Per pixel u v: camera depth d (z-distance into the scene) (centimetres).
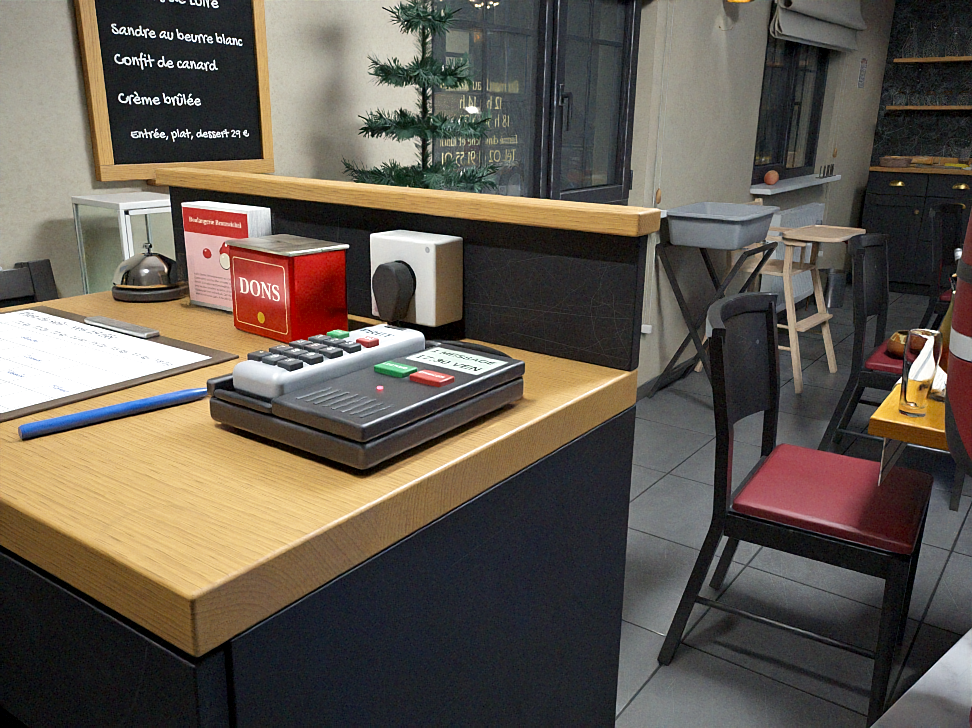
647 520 276.7
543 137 298.1
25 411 62.1
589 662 78.9
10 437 58.1
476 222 80.9
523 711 69.7
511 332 81.3
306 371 58.6
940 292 622.1
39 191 156.7
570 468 68.8
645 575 244.1
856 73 587.3
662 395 399.1
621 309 73.9
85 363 73.5
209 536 45.2
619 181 349.0
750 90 434.5
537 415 63.8
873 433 154.3
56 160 158.2
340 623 48.8
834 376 432.8
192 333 84.9
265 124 191.9
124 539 44.8
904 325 539.7
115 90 163.6
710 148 406.6
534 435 63.1
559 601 71.5
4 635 53.4
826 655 210.3
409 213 85.4
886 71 647.4
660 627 219.8
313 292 81.2
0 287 149.0
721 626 220.9
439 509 54.8
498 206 77.3
